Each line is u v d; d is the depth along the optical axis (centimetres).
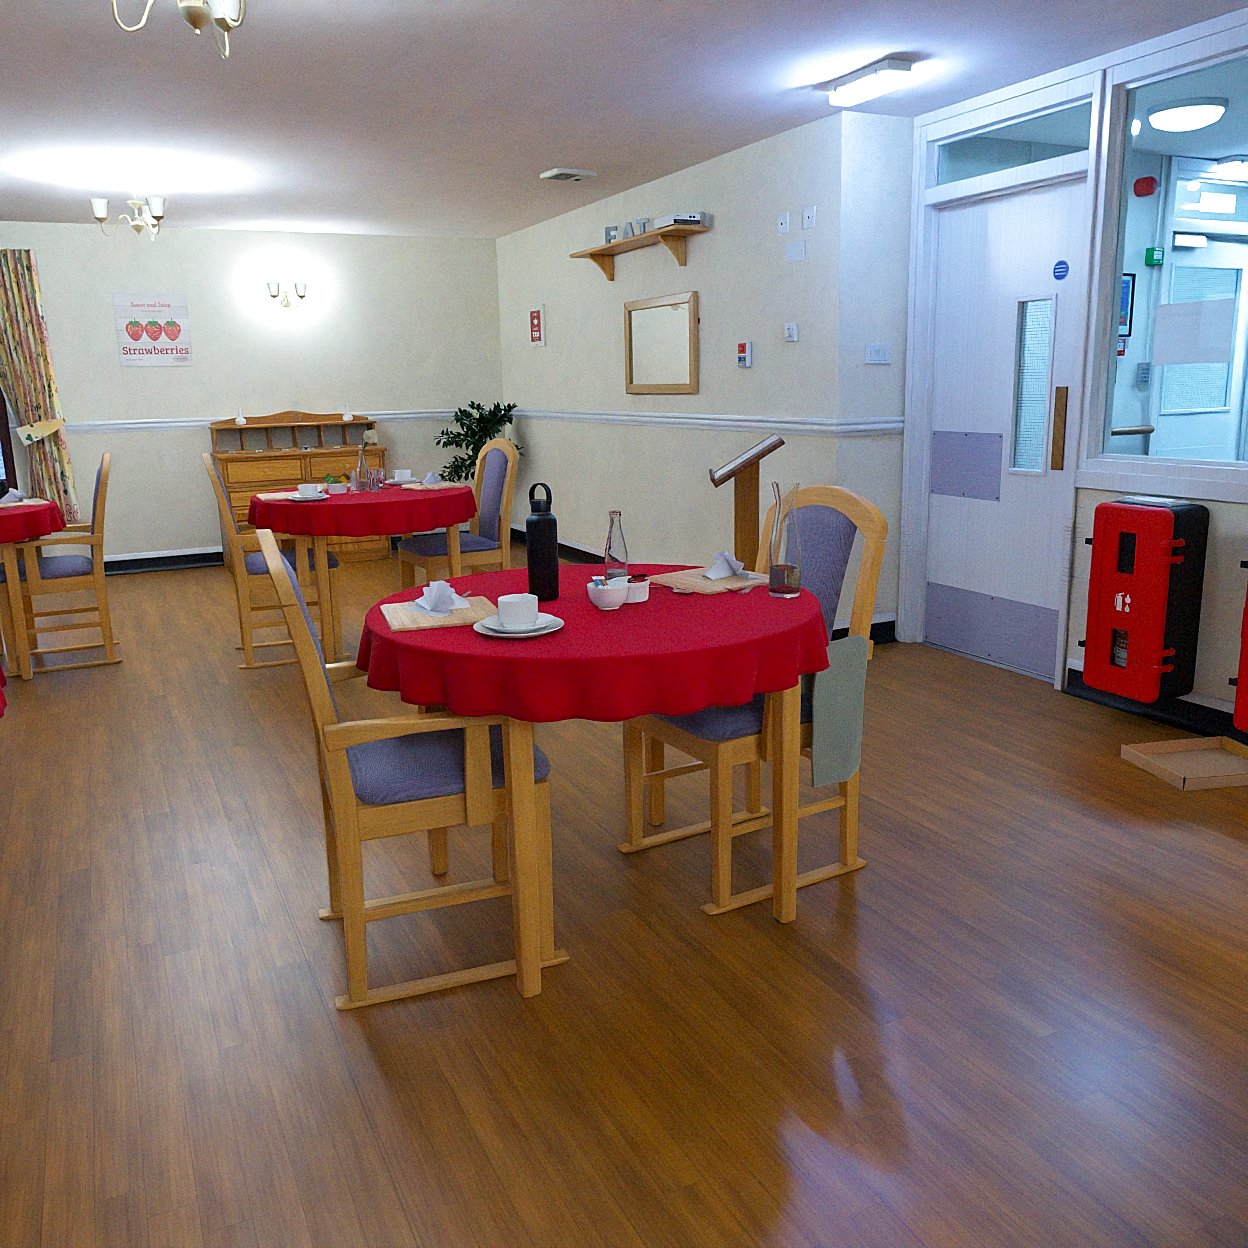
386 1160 178.2
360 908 218.4
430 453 838.5
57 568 492.8
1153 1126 181.8
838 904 260.5
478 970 232.7
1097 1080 193.9
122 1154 181.0
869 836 298.4
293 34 337.1
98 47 345.2
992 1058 200.8
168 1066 204.3
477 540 543.1
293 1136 184.4
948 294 471.7
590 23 333.4
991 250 446.9
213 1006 223.8
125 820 321.8
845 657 256.4
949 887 267.8
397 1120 187.8
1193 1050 201.8
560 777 348.3
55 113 425.5
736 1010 218.0
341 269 784.1
